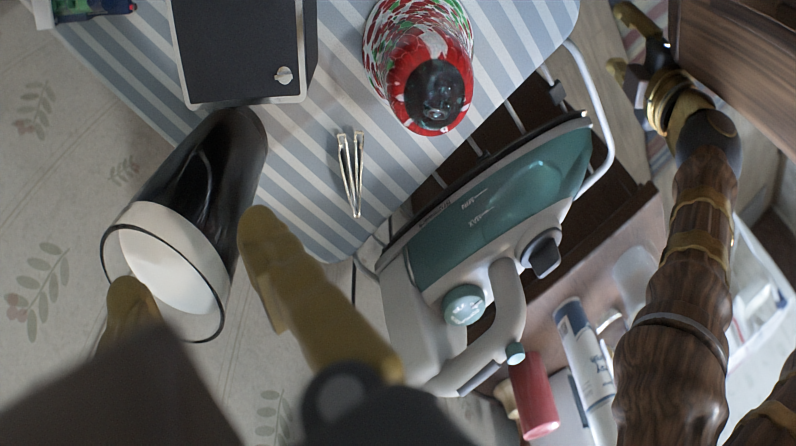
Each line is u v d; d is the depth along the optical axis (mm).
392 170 291
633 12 291
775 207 1631
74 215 201
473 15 218
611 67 370
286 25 162
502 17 219
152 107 228
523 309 246
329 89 244
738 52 145
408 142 276
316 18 204
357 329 72
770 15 101
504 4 213
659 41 250
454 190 318
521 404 467
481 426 583
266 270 96
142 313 88
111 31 182
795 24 84
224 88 177
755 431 82
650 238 378
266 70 176
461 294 286
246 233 113
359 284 523
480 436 562
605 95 1153
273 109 248
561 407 530
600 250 379
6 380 102
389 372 63
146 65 207
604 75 1103
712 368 98
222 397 257
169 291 174
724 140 174
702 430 89
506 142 648
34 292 145
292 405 316
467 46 212
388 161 285
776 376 854
